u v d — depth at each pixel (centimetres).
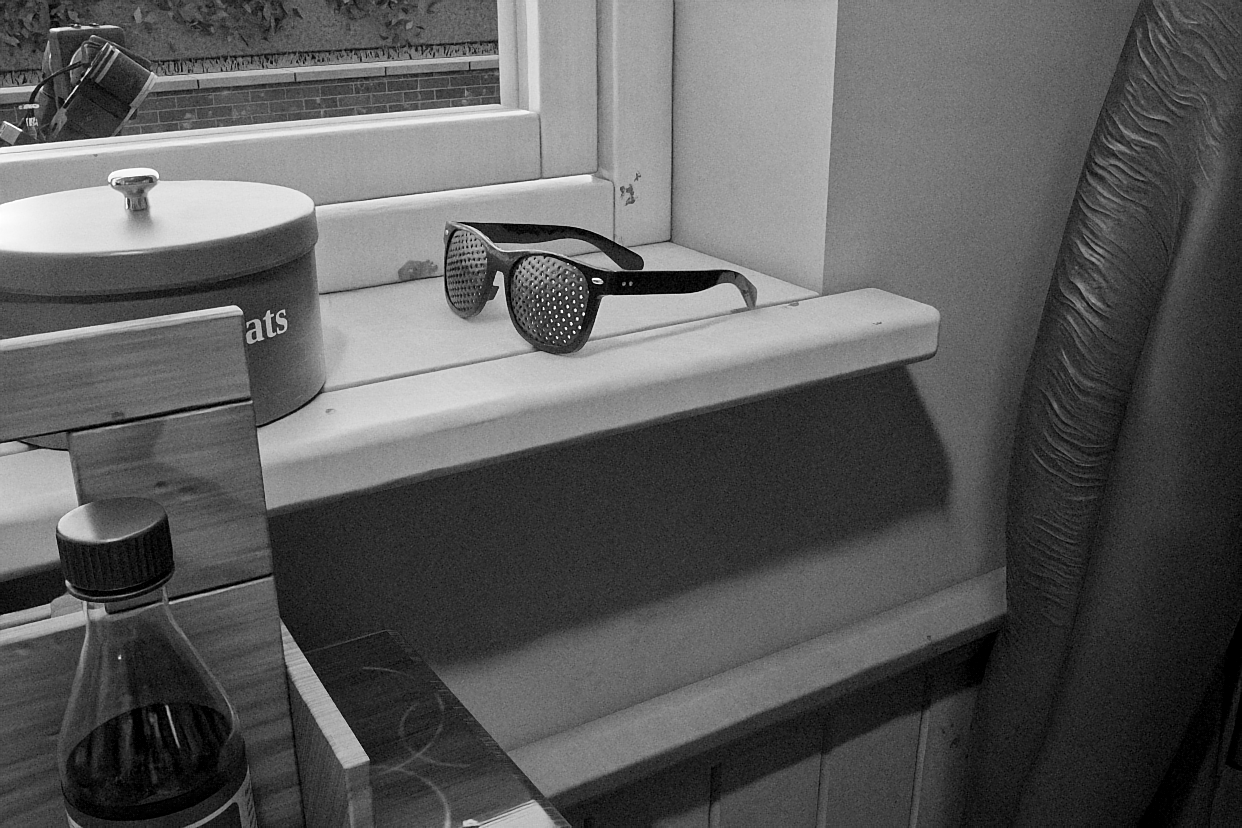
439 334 62.9
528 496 63.5
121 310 46.4
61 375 32.6
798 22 67.3
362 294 70.1
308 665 39.3
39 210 52.1
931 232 73.5
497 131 74.2
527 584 65.3
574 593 67.2
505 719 67.3
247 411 35.6
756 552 73.8
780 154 70.9
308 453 49.7
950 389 78.8
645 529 68.5
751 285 65.9
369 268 71.0
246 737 38.9
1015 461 81.0
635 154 78.3
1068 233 76.1
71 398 32.9
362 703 51.9
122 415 33.8
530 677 67.4
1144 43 71.7
